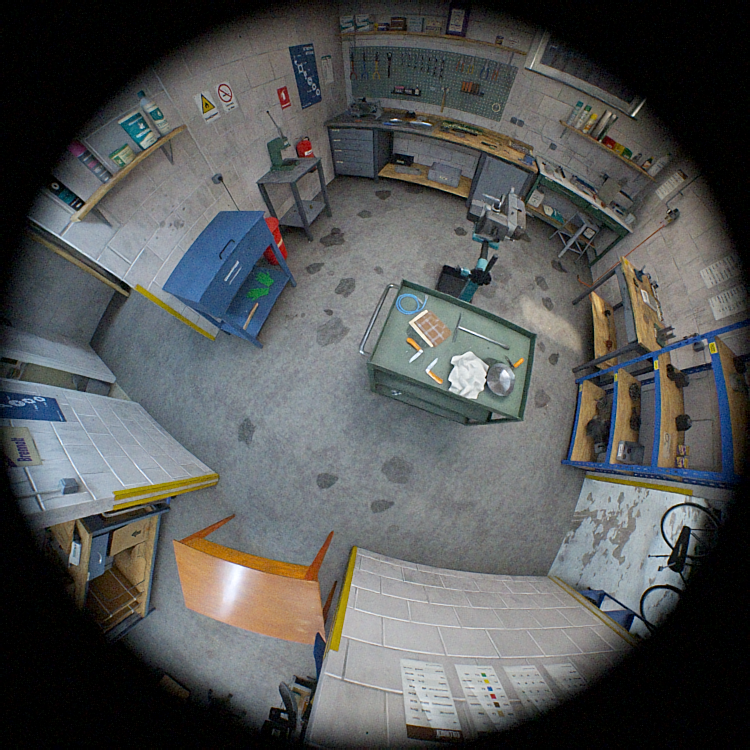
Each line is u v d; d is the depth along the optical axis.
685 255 0.756
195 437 1.680
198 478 1.330
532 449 1.636
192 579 0.760
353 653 0.466
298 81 0.997
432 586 1.111
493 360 0.993
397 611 0.796
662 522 1.215
